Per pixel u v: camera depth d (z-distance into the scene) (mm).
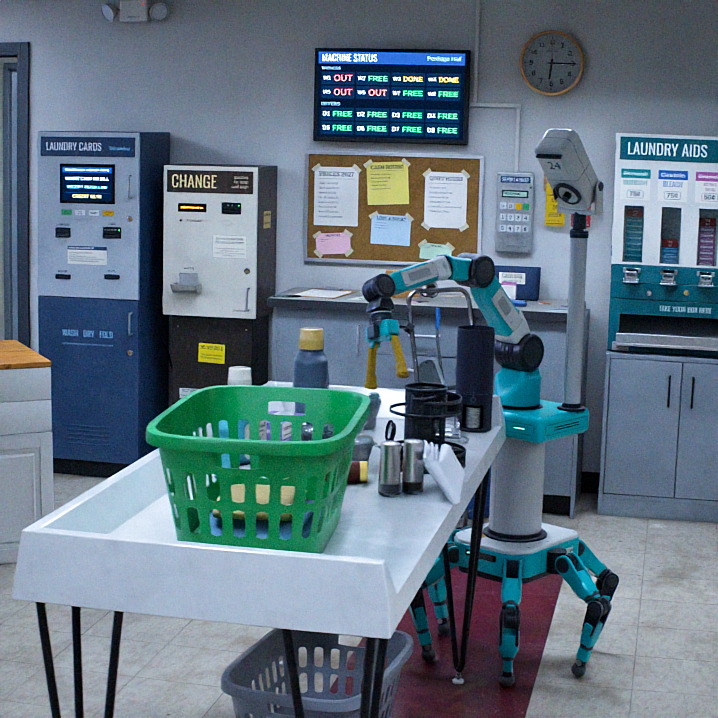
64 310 6845
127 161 6665
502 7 6641
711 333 6421
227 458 3565
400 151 6846
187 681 4433
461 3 6678
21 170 7251
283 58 6894
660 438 6395
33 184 7262
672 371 6338
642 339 6340
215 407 3353
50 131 6746
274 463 2823
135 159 6656
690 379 6327
